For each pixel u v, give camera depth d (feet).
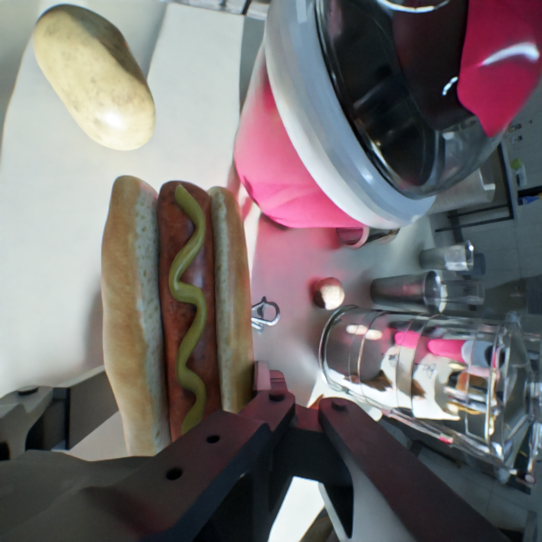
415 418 0.699
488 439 0.513
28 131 0.495
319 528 3.128
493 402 0.508
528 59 0.284
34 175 0.503
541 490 4.304
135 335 0.243
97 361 0.565
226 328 0.288
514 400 0.509
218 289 0.293
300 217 0.700
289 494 0.905
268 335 0.881
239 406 0.291
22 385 0.475
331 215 0.584
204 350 0.279
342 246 1.173
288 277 0.953
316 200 0.543
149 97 0.491
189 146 0.731
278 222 0.857
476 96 0.310
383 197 0.460
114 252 0.241
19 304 0.481
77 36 0.371
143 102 0.480
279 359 0.907
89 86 0.411
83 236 0.560
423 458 6.062
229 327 0.288
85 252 0.561
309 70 0.350
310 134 0.391
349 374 0.891
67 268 0.538
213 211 0.302
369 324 0.907
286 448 0.187
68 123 0.543
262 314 0.764
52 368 0.510
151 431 0.242
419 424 0.691
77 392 0.230
